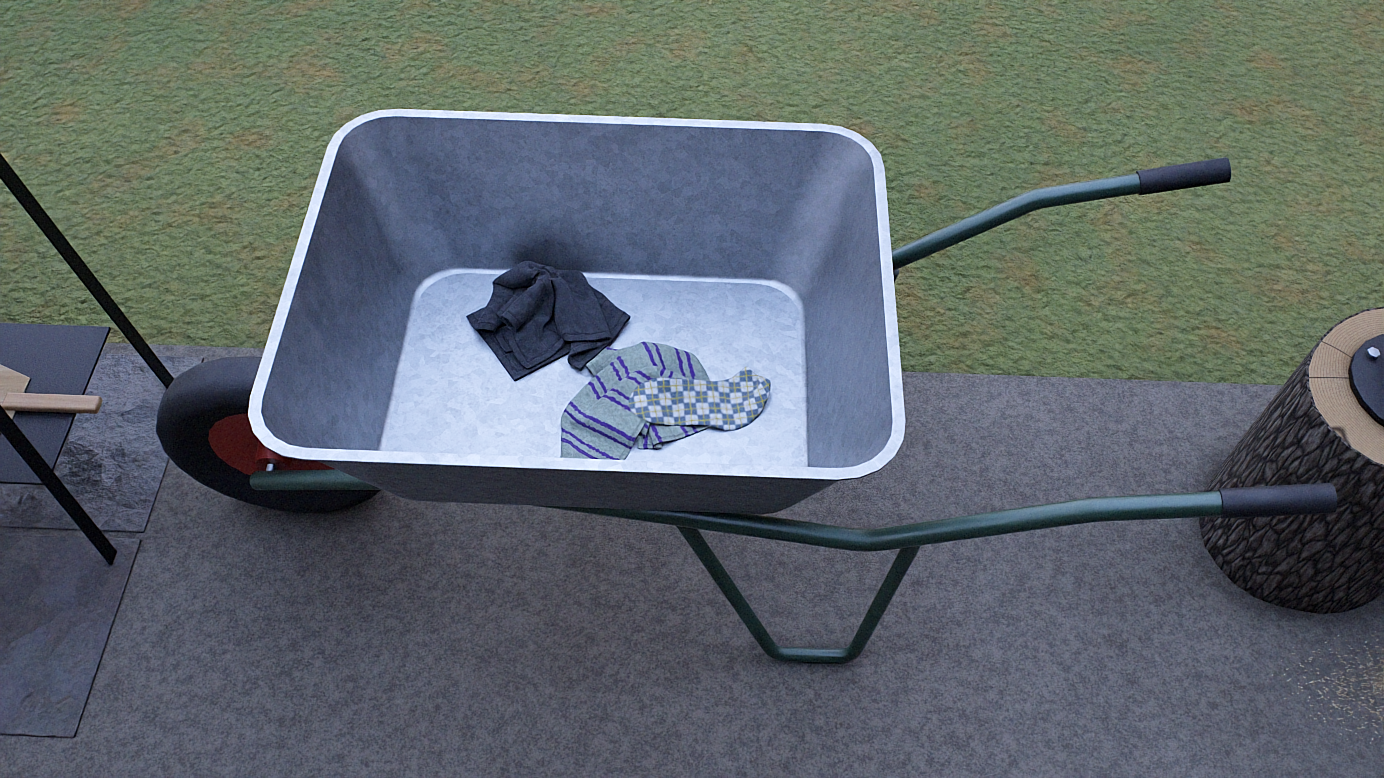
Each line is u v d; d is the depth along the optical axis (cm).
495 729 176.8
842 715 178.9
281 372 142.7
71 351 190.9
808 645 185.4
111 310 190.7
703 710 179.0
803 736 176.9
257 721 176.9
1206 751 176.4
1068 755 175.8
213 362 172.2
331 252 157.4
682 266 180.1
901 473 203.9
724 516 157.6
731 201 173.3
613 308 175.5
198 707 178.0
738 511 156.1
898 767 174.4
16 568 190.5
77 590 188.5
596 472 138.6
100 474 201.1
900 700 180.4
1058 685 182.1
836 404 156.7
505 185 172.7
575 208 174.7
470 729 176.8
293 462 187.8
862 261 158.7
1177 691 181.8
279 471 177.8
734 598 171.4
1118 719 179.1
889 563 193.9
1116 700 180.8
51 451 179.8
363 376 160.9
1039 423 210.4
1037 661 184.4
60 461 202.4
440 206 175.1
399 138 168.5
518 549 194.4
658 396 165.5
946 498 201.2
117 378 212.7
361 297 163.3
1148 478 204.1
